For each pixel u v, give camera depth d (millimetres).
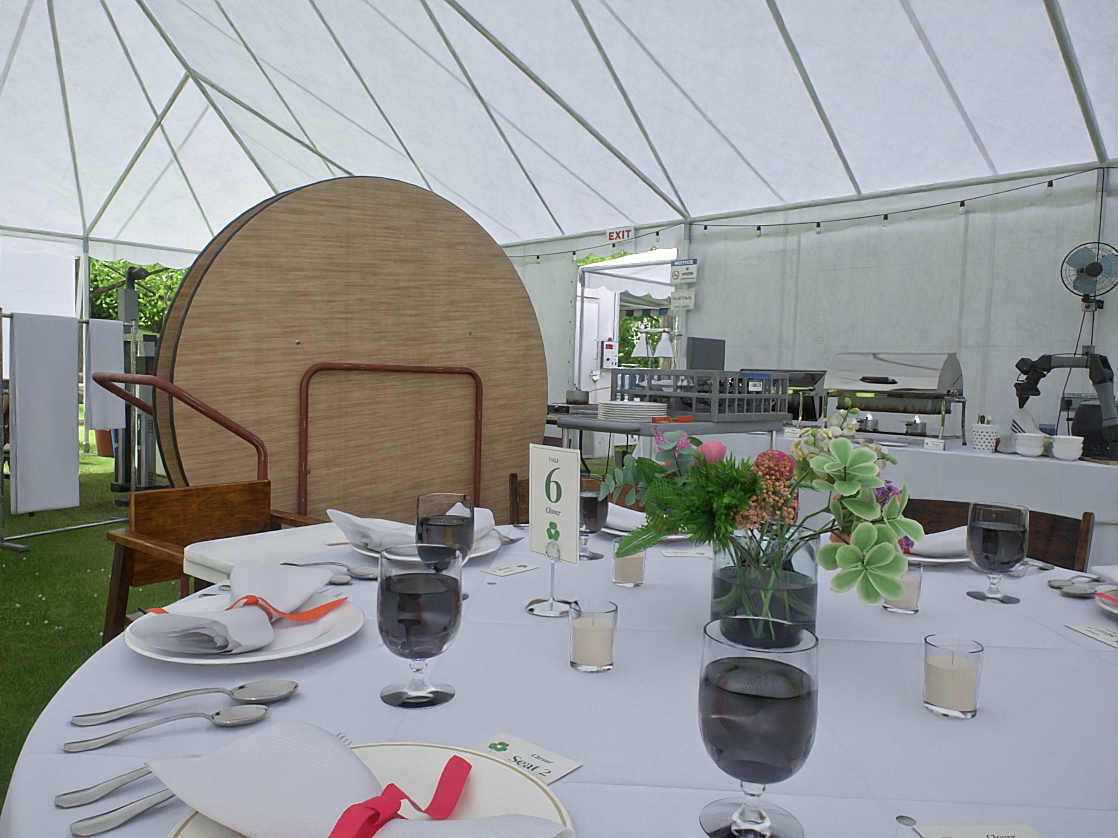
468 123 6442
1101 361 3580
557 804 540
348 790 512
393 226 2782
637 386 3147
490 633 958
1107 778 647
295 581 985
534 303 8411
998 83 4482
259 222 2446
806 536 924
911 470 3932
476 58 5569
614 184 6775
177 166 8159
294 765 527
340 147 7498
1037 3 3919
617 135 6048
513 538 1511
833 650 936
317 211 2578
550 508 1056
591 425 2747
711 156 5969
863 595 803
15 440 4520
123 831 530
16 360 4497
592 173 6691
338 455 2684
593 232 7707
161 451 2415
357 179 2673
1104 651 964
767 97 5124
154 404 2394
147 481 5877
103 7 6029
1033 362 3792
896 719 749
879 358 4302
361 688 781
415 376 2885
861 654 926
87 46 6373
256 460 2484
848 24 4349
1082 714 774
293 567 1024
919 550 1419
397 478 2856
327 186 2598
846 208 5996
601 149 6292
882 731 722
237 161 8321
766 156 5768
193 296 2322
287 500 2564
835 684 831
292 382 2552
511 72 5619
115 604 1653
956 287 5472
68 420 4785
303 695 760
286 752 536
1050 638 1008
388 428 2817
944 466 3823
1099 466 3384
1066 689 837
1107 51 4075
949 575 1327
